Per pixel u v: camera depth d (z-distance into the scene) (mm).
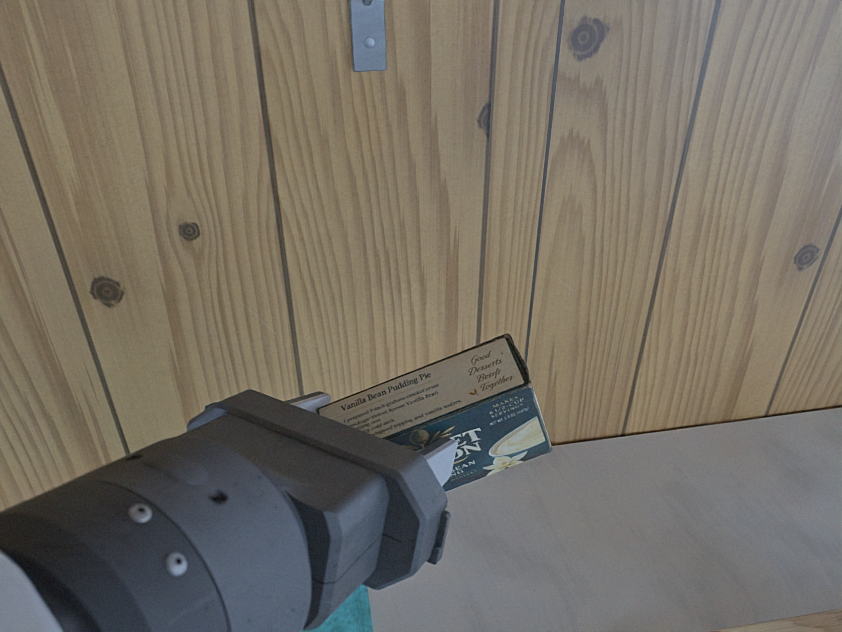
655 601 646
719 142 619
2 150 524
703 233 672
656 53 565
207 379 672
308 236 605
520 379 367
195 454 244
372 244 620
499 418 379
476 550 689
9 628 148
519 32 538
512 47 543
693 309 723
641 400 786
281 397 699
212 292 620
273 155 560
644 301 707
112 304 611
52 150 530
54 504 206
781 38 575
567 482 755
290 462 290
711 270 699
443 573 670
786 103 609
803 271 719
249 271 615
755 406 823
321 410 387
